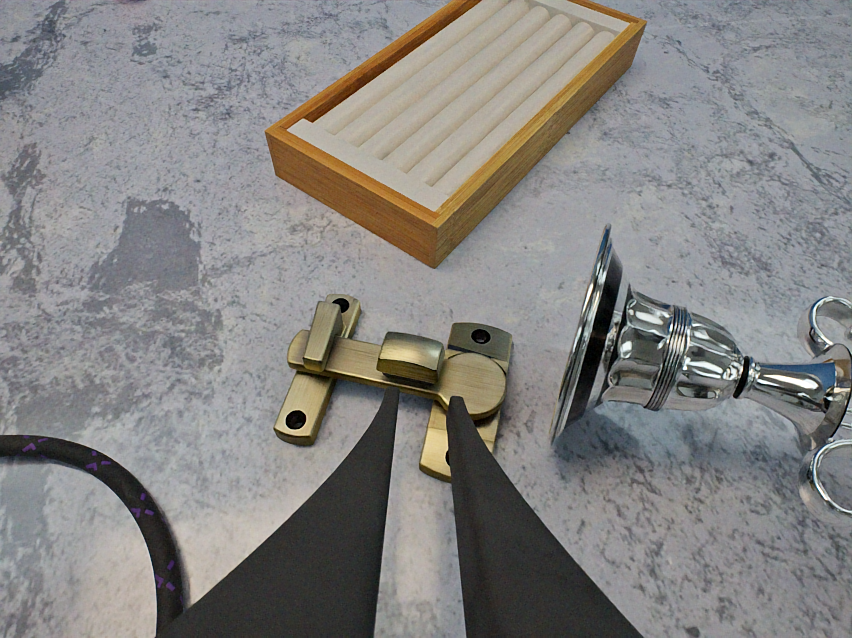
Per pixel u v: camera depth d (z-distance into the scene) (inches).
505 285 8.39
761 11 12.89
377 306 8.14
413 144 8.88
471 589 3.23
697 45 12.10
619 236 8.99
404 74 10.06
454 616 5.91
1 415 7.10
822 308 6.26
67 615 5.88
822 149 10.24
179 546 6.26
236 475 6.71
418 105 9.45
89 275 8.36
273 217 9.10
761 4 13.06
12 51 11.51
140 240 8.77
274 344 7.75
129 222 8.97
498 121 9.46
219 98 10.82
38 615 5.88
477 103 9.65
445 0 13.02
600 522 6.48
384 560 6.21
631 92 11.14
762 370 5.67
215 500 6.55
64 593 5.99
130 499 6.29
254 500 6.55
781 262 8.73
